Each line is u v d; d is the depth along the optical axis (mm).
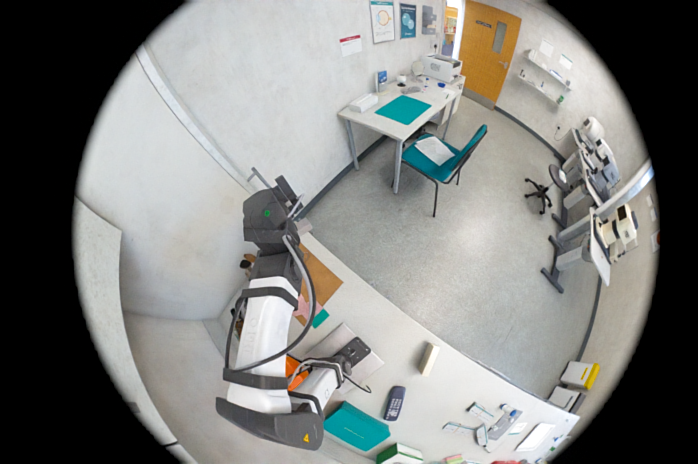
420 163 1275
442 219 1581
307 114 1015
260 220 222
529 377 878
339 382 305
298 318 542
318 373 289
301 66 706
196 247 353
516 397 325
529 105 1631
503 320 1185
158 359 157
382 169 1838
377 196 1723
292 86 776
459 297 1323
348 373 367
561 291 1093
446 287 1366
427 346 476
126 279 141
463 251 1457
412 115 1106
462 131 2008
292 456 199
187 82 295
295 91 818
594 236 609
